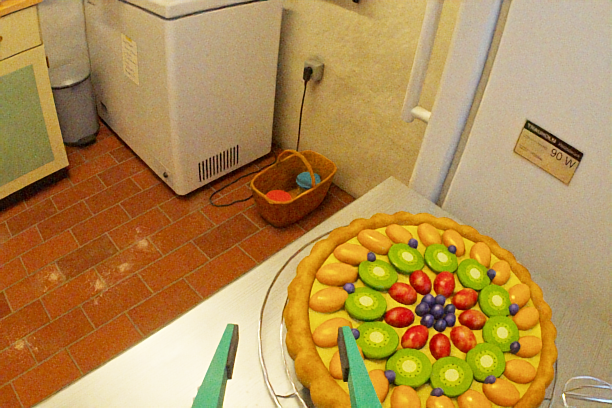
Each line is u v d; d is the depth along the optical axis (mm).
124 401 326
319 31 1615
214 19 1359
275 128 2085
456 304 382
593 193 427
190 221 1680
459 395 309
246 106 1723
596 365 387
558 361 393
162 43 1309
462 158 551
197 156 1670
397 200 574
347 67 1602
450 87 517
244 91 1667
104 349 1204
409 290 383
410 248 431
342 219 535
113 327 1272
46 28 1738
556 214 477
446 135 554
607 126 383
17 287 1307
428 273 414
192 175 1706
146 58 1437
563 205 464
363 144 1725
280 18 1581
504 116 479
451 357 335
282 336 403
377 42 1450
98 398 323
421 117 613
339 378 320
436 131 563
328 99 1750
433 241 437
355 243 437
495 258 439
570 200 455
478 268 415
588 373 379
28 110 1417
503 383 311
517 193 509
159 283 1436
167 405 332
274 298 436
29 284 1329
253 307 425
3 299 1254
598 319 439
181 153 1597
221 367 165
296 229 1711
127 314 1320
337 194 1897
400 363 330
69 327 1237
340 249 417
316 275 397
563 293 470
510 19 417
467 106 516
